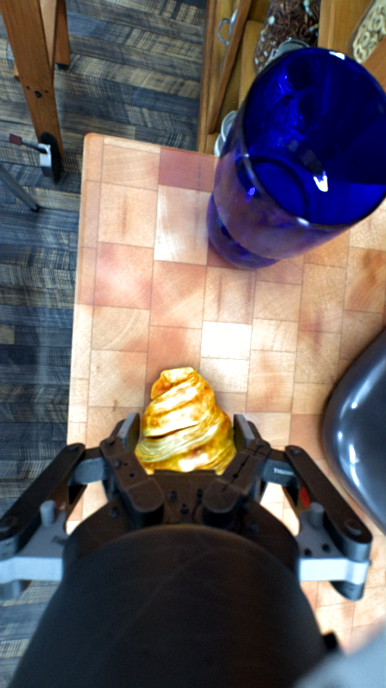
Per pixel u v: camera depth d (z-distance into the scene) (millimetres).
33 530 90
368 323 232
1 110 971
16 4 502
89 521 89
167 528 59
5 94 971
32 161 996
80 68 1010
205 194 203
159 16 1050
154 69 1056
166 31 1058
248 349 214
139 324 199
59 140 881
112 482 116
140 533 59
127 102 1045
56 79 998
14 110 978
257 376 217
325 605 238
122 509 95
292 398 223
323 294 223
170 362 204
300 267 219
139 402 201
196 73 1085
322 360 226
